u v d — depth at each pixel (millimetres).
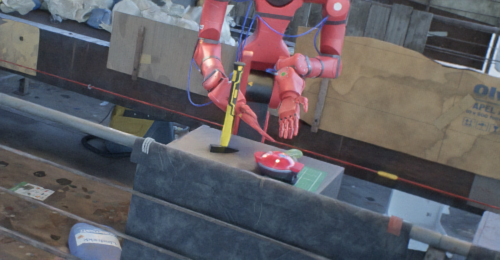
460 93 3602
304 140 4023
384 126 3795
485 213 2695
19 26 4675
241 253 2679
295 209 2478
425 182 3786
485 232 2544
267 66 3399
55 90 6473
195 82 4221
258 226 2614
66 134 5571
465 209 3727
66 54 4584
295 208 2478
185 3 10228
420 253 4561
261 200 2518
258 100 3404
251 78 3387
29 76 4744
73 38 4537
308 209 2455
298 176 2771
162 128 5282
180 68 4244
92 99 6385
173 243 2779
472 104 3585
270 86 3381
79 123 2798
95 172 5014
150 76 4340
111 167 5125
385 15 6310
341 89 3852
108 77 4486
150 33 4282
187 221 2741
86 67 4540
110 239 3296
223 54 4109
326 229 2507
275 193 2498
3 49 4768
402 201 4877
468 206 3717
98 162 5174
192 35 4167
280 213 2558
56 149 5285
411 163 3797
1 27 4738
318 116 3924
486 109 3565
